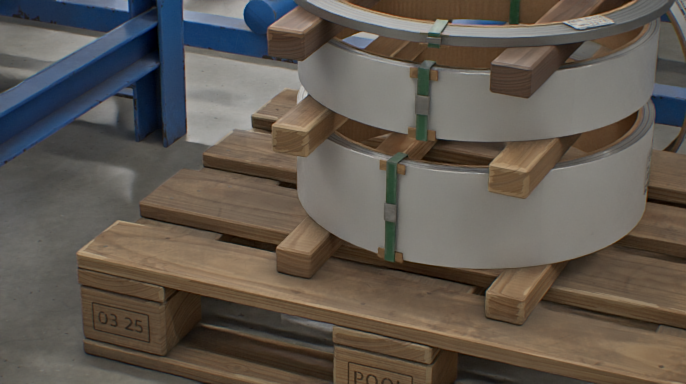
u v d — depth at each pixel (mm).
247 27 2596
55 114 2259
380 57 1717
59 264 2149
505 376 1895
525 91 1604
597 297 1787
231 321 2010
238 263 1849
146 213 2002
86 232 2238
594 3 1784
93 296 1889
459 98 1689
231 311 2034
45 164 2453
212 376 1863
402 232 1771
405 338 1728
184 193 2024
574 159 1752
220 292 1807
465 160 2160
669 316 1759
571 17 1738
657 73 2843
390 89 1713
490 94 1683
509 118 1696
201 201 2003
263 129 2276
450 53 2100
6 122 2163
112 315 1889
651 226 1948
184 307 1908
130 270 1849
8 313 2024
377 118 1737
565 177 1737
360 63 1726
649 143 1849
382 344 1742
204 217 1967
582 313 1992
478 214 1737
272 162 2117
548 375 1897
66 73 2218
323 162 1822
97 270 1870
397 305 1760
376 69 1714
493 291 1719
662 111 2340
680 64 2887
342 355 1772
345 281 1811
